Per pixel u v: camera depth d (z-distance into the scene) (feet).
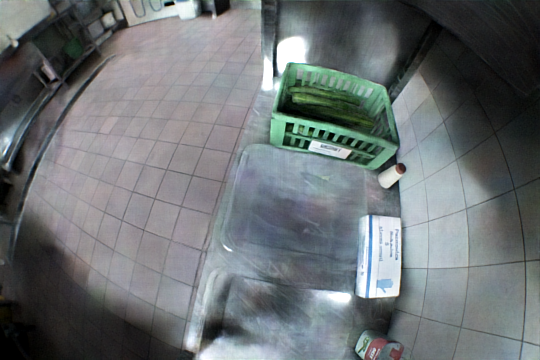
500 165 0.622
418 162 1.731
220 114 3.014
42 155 2.738
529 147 0.357
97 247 2.085
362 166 1.886
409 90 1.931
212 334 1.303
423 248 1.396
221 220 1.704
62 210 2.244
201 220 2.343
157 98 3.215
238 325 1.351
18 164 2.631
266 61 2.169
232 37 4.217
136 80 3.535
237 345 1.275
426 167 1.577
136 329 1.702
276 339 1.309
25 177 2.458
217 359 1.204
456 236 1.007
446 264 1.033
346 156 1.814
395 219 1.518
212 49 3.931
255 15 5.043
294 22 1.710
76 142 2.843
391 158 2.024
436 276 1.103
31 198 2.249
